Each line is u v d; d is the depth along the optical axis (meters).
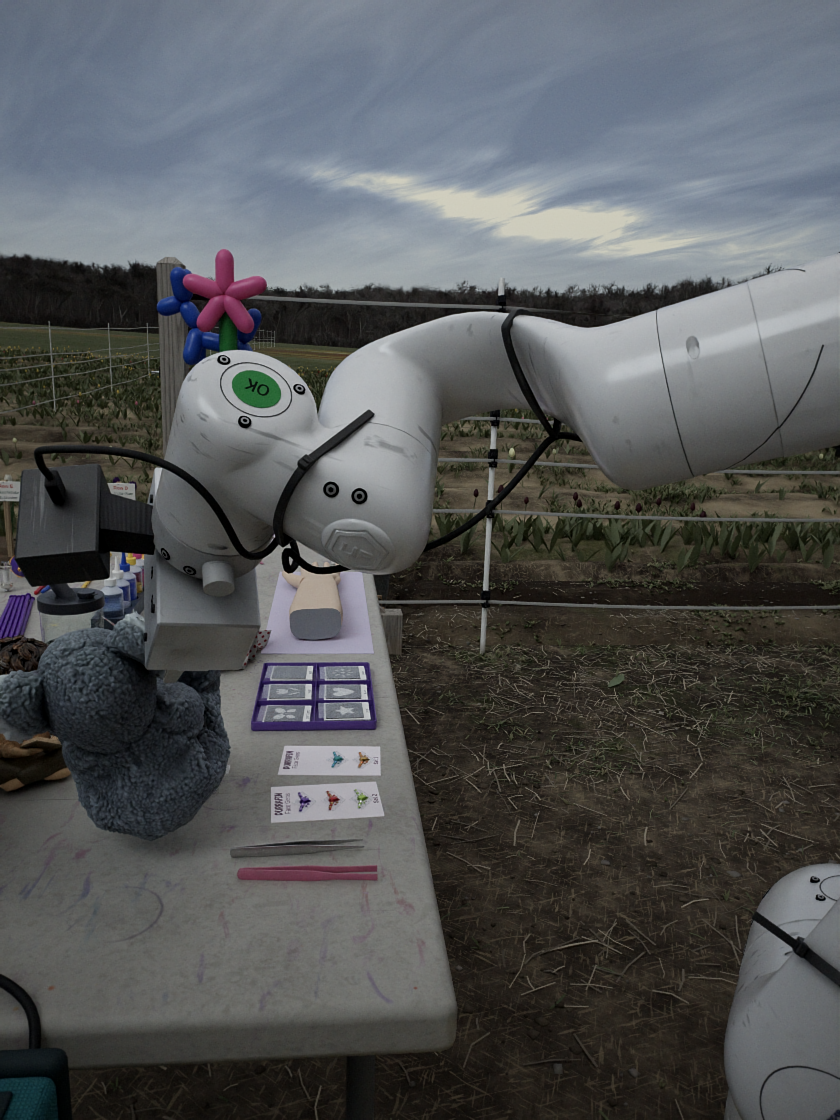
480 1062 1.470
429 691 3.102
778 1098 0.386
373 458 0.448
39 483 0.511
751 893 1.968
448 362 0.497
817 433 0.379
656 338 0.390
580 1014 1.586
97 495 0.510
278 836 0.796
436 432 0.496
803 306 0.363
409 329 0.495
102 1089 1.393
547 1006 1.603
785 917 0.458
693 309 0.391
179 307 2.145
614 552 4.738
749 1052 0.396
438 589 4.174
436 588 4.180
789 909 0.464
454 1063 1.466
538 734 2.773
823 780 2.523
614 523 5.239
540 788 2.422
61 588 1.240
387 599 4.264
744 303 0.378
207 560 0.509
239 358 0.454
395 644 3.464
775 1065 0.386
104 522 0.506
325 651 1.293
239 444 0.431
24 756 0.869
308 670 1.188
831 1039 0.369
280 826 0.813
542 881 1.983
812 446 0.390
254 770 0.920
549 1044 1.514
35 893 0.702
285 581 1.683
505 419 3.272
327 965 0.629
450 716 2.891
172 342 3.048
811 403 0.368
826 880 0.478
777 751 2.705
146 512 0.527
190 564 0.515
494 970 1.693
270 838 0.792
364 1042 0.594
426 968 0.630
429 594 4.146
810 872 0.493
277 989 0.604
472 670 3.326
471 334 0.479
